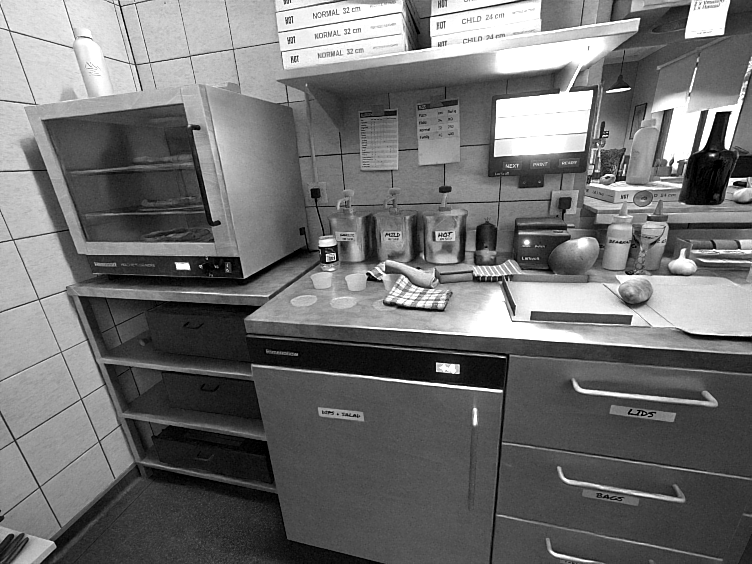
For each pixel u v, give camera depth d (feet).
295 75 3.048
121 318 4.585
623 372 2.175
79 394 4.122
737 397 2.056
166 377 4.283
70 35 3.912
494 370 2.324
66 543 4.038
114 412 4.537
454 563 3.058
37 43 3.621
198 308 3.992
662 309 2.481
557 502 2.649
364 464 2.916
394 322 2.549
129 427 4.580
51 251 3.793
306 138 4.430
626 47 4.036
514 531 2.860
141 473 4.862
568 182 3.863
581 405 2.323
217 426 4.149
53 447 3.875
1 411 3.432
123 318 4.612
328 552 3.819
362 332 2.523
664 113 19.442
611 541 2.648
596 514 2.597
